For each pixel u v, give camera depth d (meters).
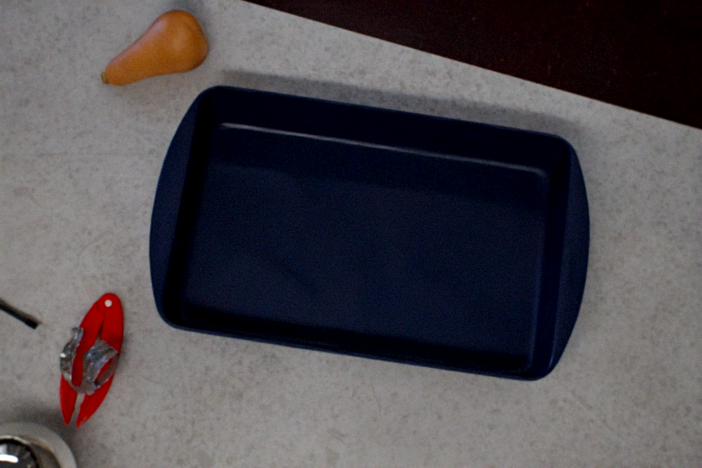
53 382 1.392
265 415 1.391
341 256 1.438
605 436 1.399
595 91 2.418
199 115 1.415
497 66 2.425
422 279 1.435
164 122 1.477
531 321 1.426
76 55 1.496
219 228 1.442
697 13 2.470
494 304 1.430
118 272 1.427
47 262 1.427
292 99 1.417
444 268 1.439
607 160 1.485
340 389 1.401
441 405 1.401
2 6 1.509
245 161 1.464
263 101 1.428
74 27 1.505
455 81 1.505
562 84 2.420
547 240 1.443
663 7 2.471
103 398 1.379
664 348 1.428
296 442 1.384
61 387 1.378
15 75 1.486
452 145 1.459
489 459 1.387
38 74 1.487
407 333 1.417
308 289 1.427
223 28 1.512
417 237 1.448
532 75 2.422
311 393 1.399
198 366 1.402
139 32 1.506
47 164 1.458
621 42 2.448
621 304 1.439
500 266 1.442
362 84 1.499
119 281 1.425
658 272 1.451
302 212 1.451
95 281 1.424
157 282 1.353
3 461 1.259
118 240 1.437
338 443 1.385
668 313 1.439
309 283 1.429
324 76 1.500
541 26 2.450
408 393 1.403
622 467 1.390
